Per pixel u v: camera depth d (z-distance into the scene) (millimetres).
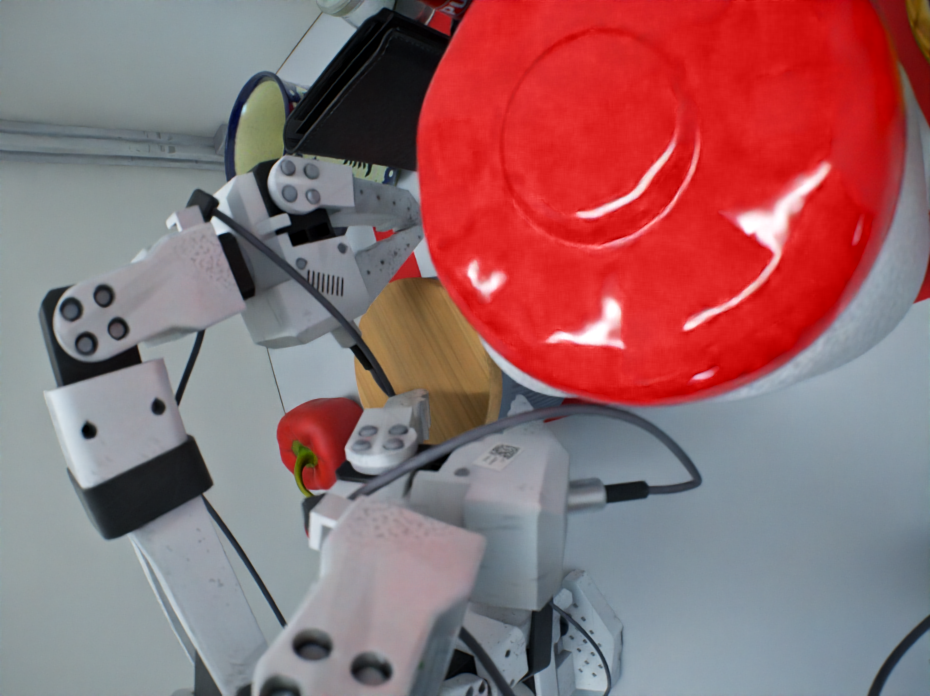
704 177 74
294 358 512
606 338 90
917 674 185
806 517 219
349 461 150
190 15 354
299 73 447
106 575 359
